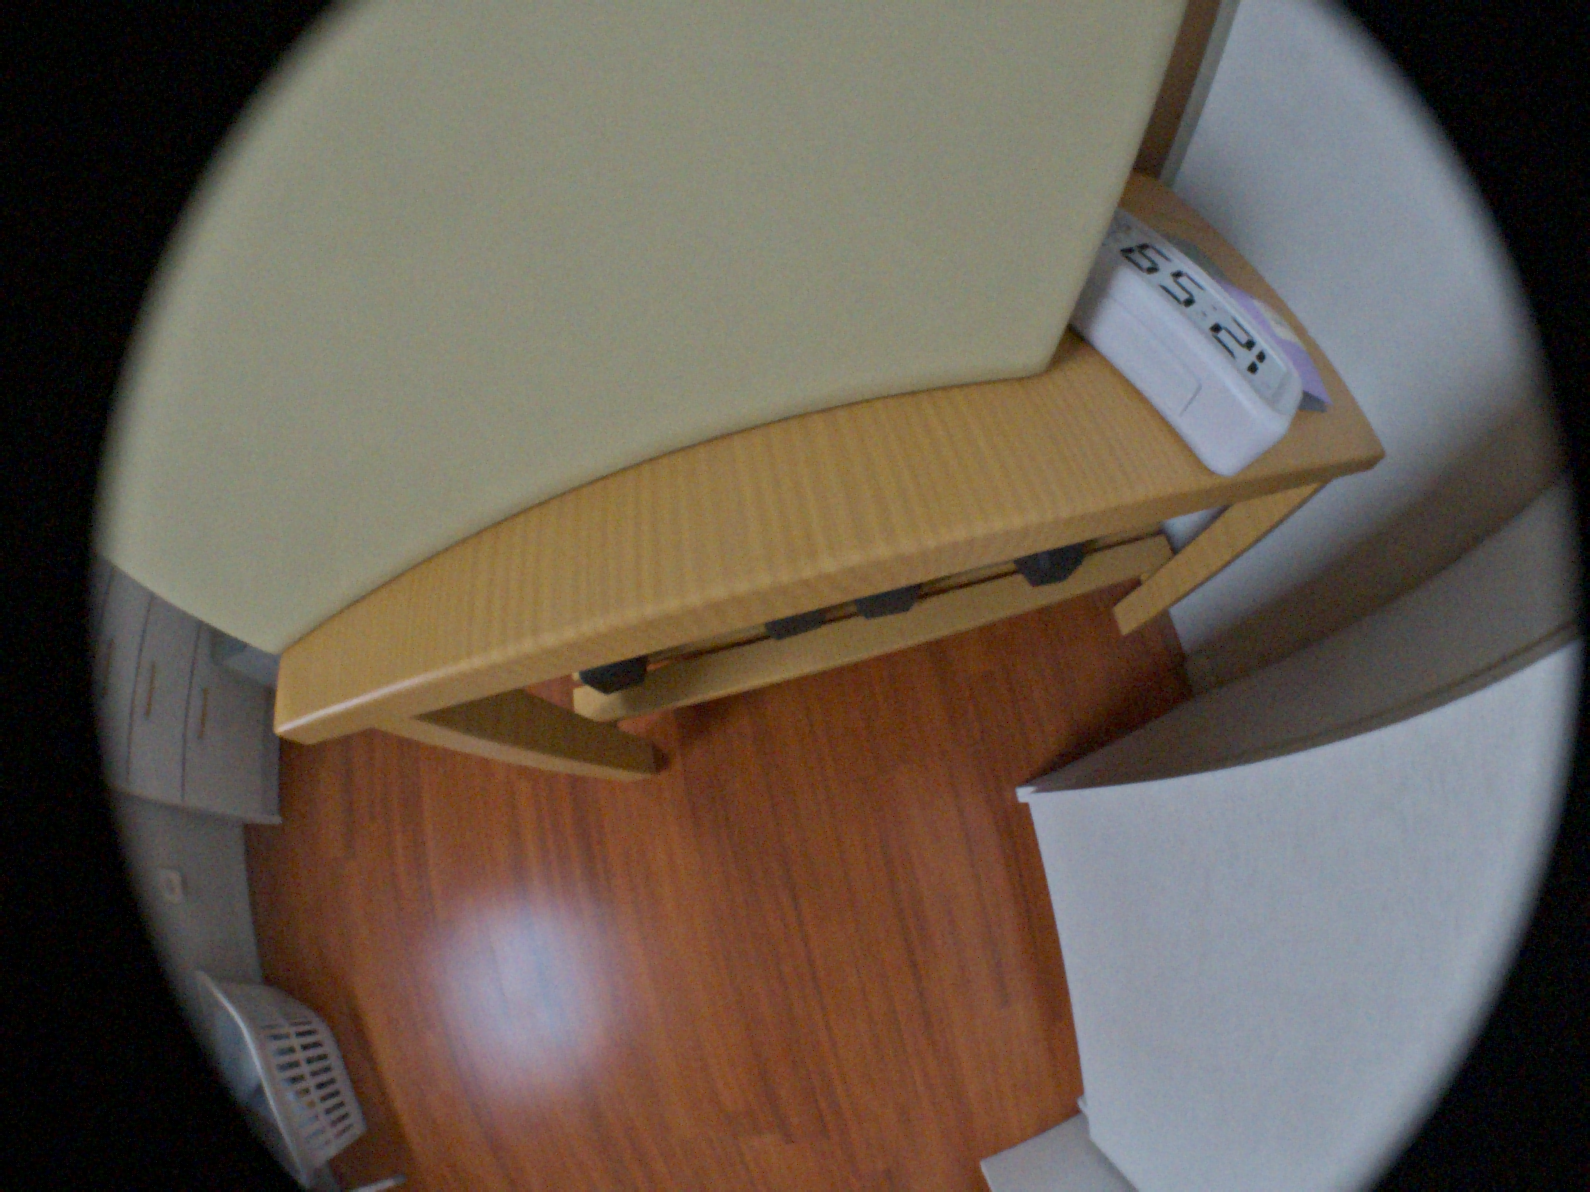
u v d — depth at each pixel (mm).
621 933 458
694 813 518
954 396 141
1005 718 560
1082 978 345
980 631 600
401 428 74
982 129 62
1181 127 261
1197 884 195
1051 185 75
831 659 451
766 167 64
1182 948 202
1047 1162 285
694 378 108
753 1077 396
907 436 135
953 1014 429
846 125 59
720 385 113
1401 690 82
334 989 313
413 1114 254
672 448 128
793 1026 425
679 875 490
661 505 126
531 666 120
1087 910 338
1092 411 143
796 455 132
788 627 417
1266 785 146
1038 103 55
